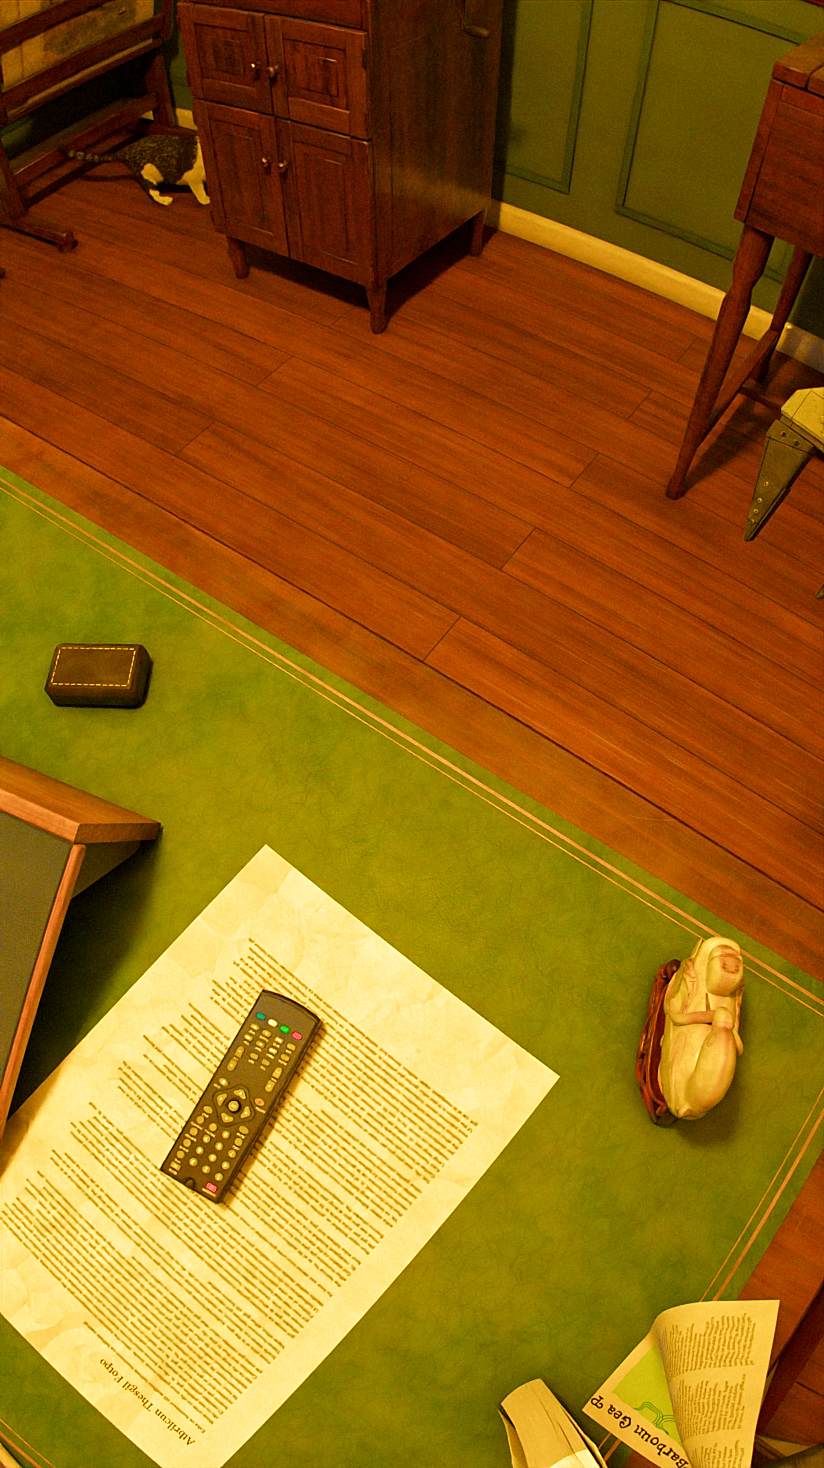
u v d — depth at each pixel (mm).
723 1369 441
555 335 2127
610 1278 571
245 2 1477
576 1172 608
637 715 1635
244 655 809
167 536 875
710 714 1634
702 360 2091
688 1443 414
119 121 2431
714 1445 393
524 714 1638
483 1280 574
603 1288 568
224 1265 579
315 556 1807
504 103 2014
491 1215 595
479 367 2068
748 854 1509
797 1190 593
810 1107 622
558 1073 642
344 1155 616
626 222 2110
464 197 2029
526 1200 600
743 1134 615
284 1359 548
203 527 1848
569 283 2233
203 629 823
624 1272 573
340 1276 576
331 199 1805
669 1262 575
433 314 2166
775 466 635
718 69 1620
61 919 595
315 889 709
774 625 1724
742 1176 601
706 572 1784
